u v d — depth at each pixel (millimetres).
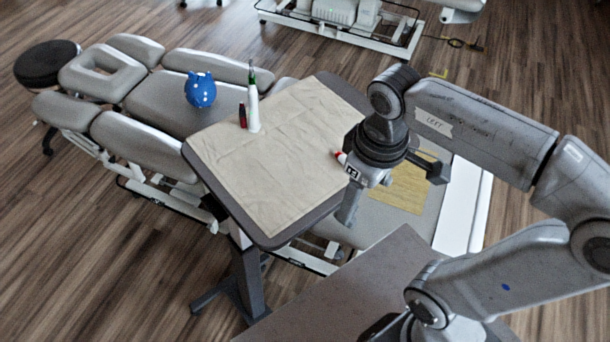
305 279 1805
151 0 3374
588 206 294
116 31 3050
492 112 340
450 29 3224
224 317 1679
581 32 3366
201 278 1788
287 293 1759
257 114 1023
